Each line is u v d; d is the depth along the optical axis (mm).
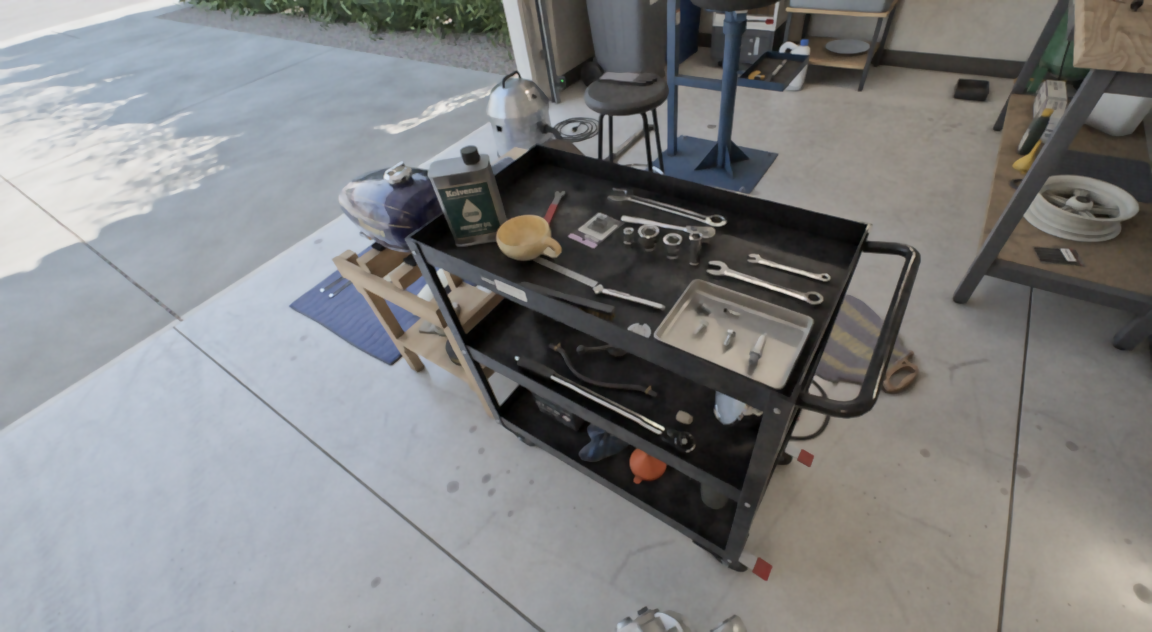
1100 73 1166
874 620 1118
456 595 1244
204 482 1550
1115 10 1267
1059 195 1783
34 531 1490
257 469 1563
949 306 1745
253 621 1250
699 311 785
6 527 1509
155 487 1555
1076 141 2046
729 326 757
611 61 3260
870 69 3226
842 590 1166
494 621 1195
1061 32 2417
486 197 903
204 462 1602
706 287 800
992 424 1419
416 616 1220
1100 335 1595
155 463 1619
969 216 2080
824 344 1025
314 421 1673
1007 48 2857
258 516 1450
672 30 2222
